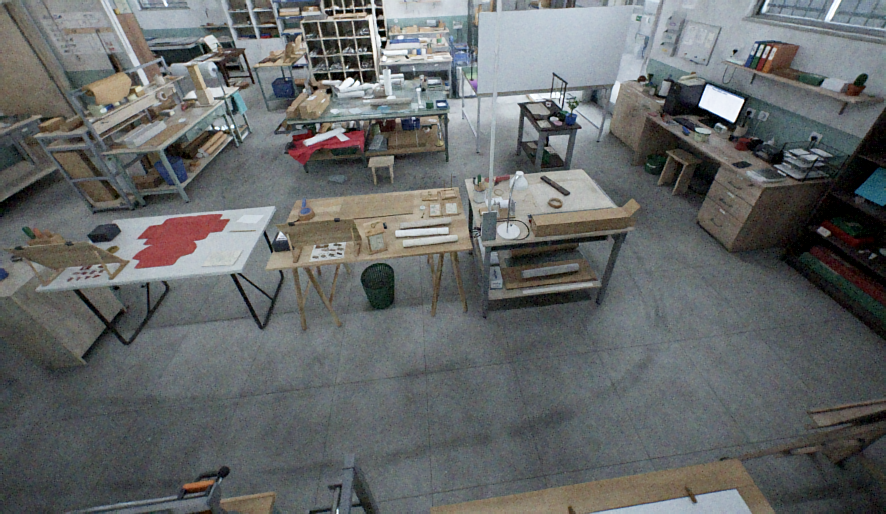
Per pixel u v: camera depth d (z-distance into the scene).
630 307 2.617
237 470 1.831
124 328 2.583
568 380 2.176
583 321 2.527
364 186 4.155
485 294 2.426
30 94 5.056
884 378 2.134
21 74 4.903
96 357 2.394
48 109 5.193
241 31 8.864
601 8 3.967
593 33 4.109
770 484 1.723
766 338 2.376
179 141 4.039
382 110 4.255
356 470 0.931
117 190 3.931
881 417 1.318
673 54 4.362
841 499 1.669
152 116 4.349
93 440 1.968
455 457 1.853
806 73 2.807
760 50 3.071
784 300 2.632
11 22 4.560
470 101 6.594
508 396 2.105
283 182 4.284
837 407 1.368
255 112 6.409
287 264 2.079
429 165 4.544
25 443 1.964
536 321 2.537
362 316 2.615
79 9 4.694
